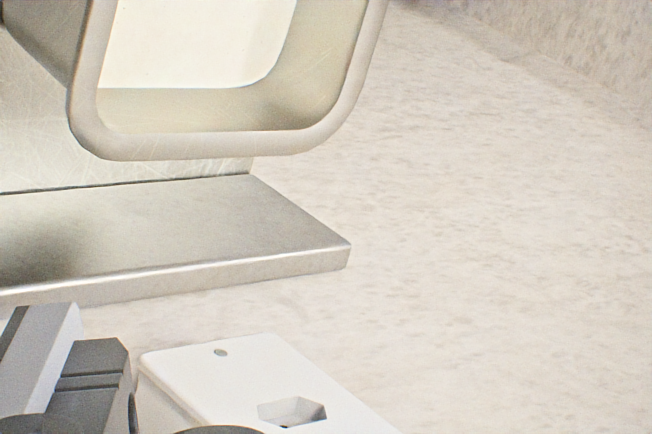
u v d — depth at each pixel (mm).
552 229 1055
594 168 1190
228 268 829
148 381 673
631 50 1374
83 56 693
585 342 908
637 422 835
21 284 746
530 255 1005
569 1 1418
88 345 189
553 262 1004
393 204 1025
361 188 1036
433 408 793
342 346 829
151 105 768
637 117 1339
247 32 814
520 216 1062
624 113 1340
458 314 900
